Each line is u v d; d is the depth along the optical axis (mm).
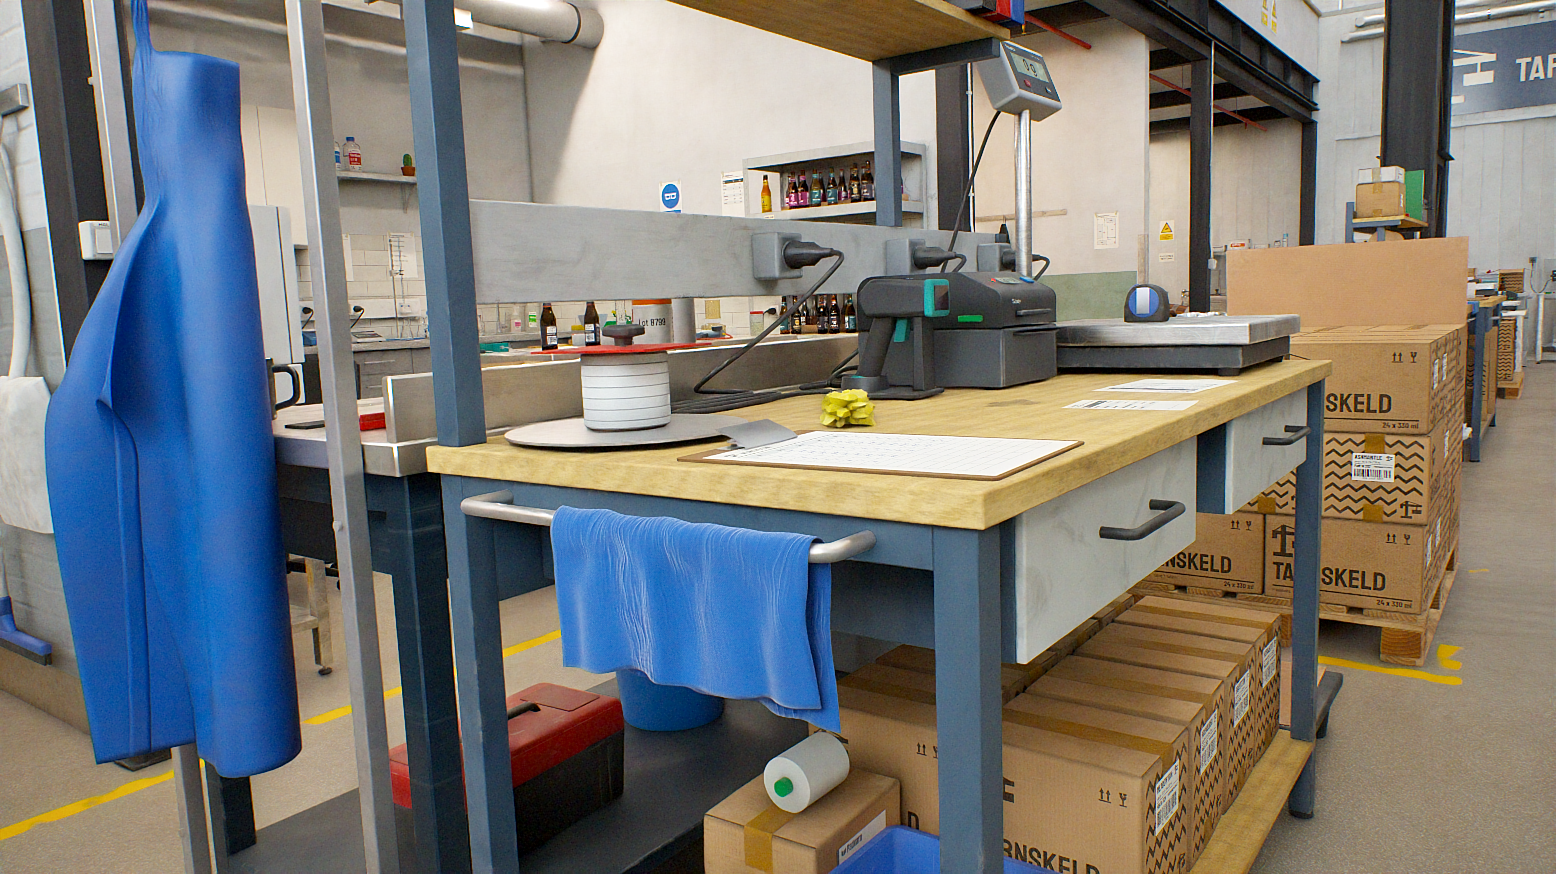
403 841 1629
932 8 1593
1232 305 4118
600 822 1793
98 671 1428
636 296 1417
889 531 858
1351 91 13520
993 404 1421
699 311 7070
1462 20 12618
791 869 1436
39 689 2929
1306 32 13069
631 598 943
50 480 1387
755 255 1608
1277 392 1605
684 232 1488
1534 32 12328
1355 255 3827
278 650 1381
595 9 7296
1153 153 15079
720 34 6680
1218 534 3113
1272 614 2053
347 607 1294
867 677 1800
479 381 1207
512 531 1255
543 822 1722
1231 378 1669
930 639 974
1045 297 1731
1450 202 13033
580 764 1787
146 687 1374
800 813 1507
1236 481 1504
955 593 828
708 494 958
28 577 2871
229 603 1342
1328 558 2942
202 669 1442
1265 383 1562
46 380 2620
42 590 2819
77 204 2360
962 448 1000
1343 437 2882
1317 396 1957
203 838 1683
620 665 968
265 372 1388
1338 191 13747
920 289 1501
